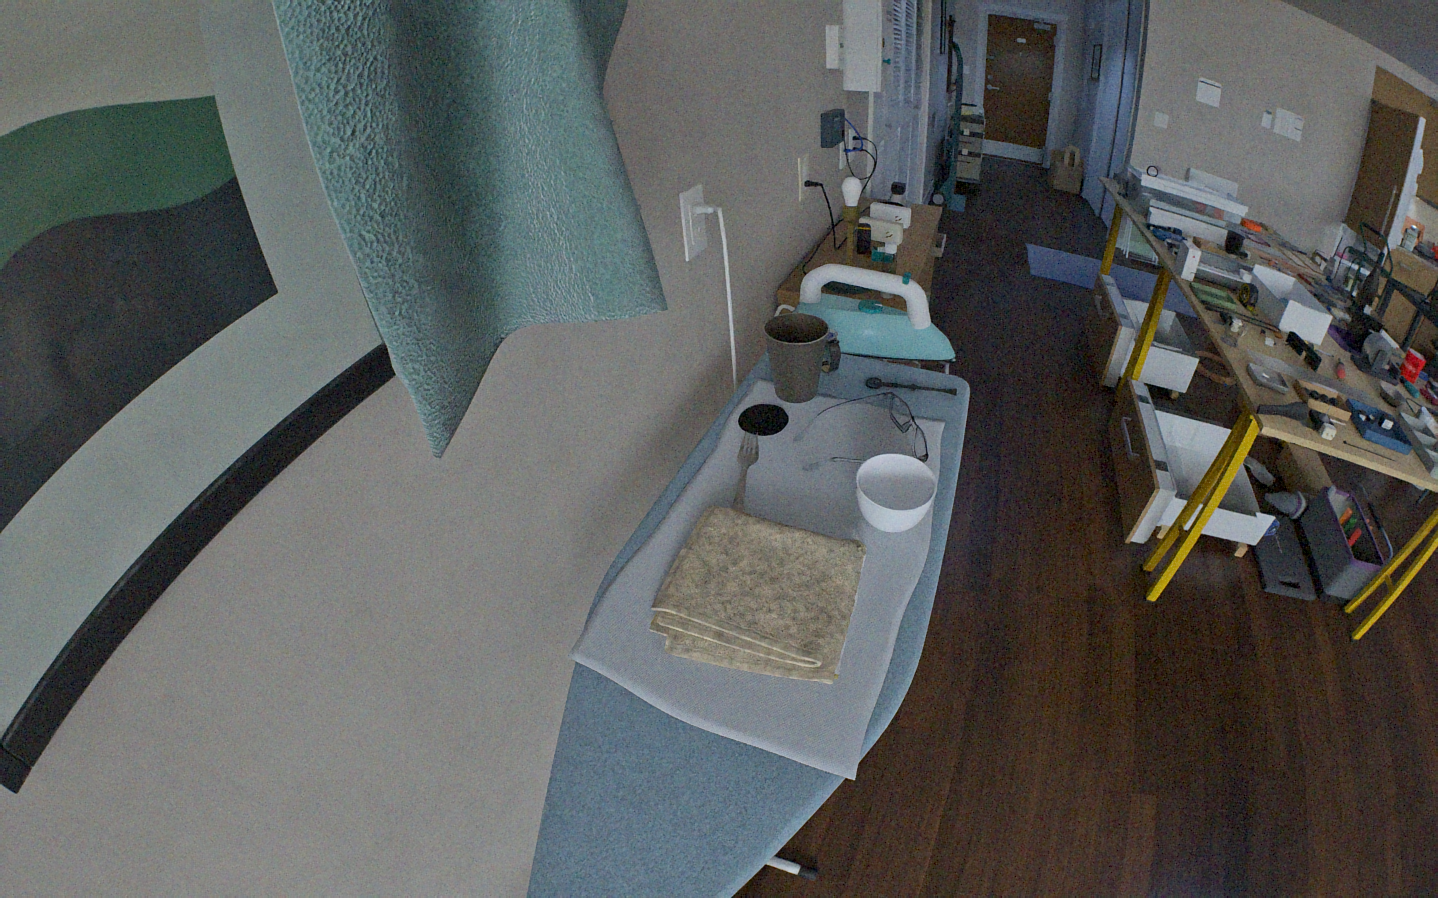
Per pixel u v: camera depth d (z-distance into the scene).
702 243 0.886
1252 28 2.128
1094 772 1.032
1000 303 2.921
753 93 0.927
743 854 0.349
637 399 0.823
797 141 1.203
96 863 0.122
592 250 0.244
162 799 0.202
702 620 0.501
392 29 0.135
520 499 0.618
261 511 0.313
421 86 0.192
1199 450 1.796
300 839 0.331
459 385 0.253
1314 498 1.458
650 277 0.272
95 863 0.121
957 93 3.724
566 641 0.766
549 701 0.746
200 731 0.251
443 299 0.220
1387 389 0.859
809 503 0.637
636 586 0.557
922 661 1.353
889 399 0.786
